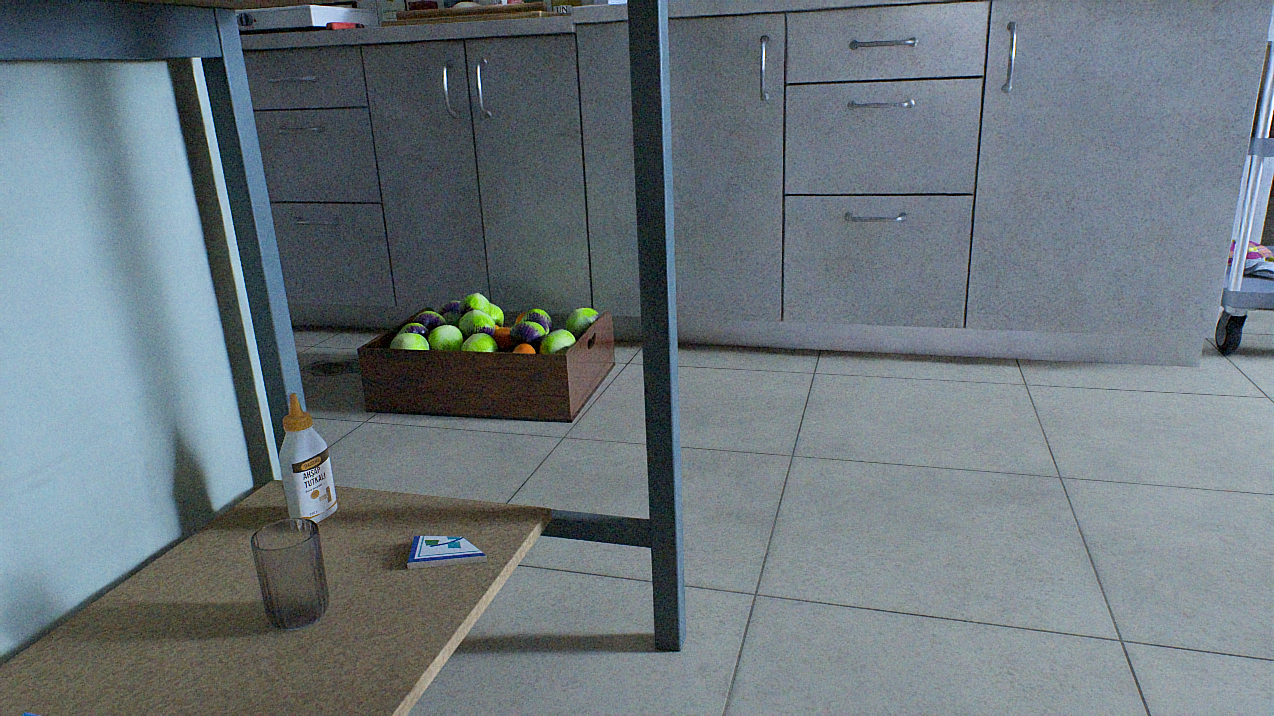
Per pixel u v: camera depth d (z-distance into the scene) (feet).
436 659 2.828
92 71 3.207
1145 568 4.272
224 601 3.189
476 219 7.869
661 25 3.009
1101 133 6.283
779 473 5.404
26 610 3.062
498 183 7.698
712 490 5.230
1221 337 7.040
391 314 8.715
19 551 3.026
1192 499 4.886
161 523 3.615
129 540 3.465
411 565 3.331
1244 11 5.828
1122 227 6.440
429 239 8.066
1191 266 6.397
